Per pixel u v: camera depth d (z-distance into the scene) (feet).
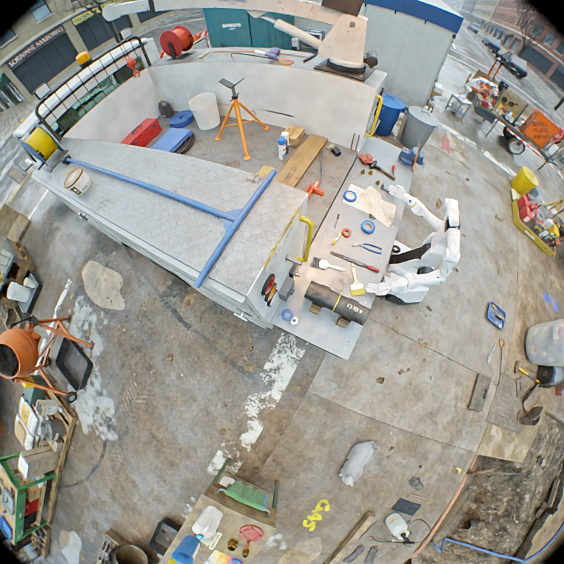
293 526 5.587
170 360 7.482
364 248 5.637
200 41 6.412
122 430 6.663
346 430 6.715
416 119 8.186
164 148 6.146
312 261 5.505
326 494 6.002
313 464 6.395
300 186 5.977
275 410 6.997
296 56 4.691
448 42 5.399
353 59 3.886
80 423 6.610
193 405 7.050
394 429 6.613
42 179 3.739
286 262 3.880
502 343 7.174
